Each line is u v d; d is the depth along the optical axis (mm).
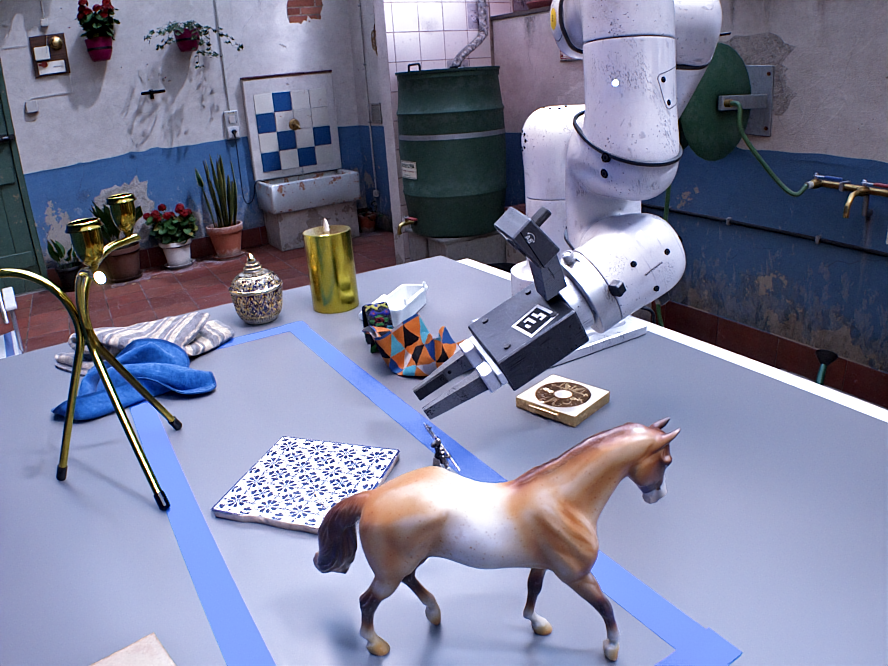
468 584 456
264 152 4983
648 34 495
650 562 461
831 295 2237
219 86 4724
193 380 787
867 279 2099
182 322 897
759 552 457
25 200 4264
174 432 694
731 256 2590
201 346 888
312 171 5236
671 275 561
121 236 4680
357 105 5311
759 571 439
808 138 2161
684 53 607
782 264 2390
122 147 4502
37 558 499
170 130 4640
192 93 4640
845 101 2002
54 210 4383
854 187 2008
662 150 521
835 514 485
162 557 499
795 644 373
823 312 2282
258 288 962
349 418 701
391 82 3362
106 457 650
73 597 456
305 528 521
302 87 4987
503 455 613
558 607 428
